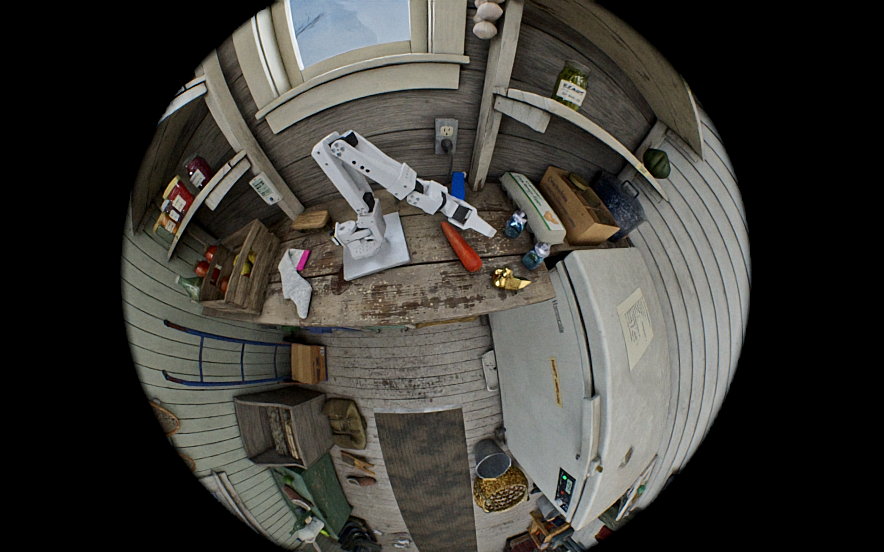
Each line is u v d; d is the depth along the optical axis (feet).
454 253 1.202
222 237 1.248
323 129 0.832
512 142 1.205
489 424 2.590
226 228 1.168
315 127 0.782
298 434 1.359
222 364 0.929
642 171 0.390
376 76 0.536
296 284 1.006
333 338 3.453
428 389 3.038
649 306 0.751
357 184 0.726
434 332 3.631
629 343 0.636
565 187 1.161
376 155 0.579
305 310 0.932
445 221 1.341
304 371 2.471
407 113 0.913
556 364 1.221
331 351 3.300
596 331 0.780
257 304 0.889
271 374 2.134
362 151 0.560
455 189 1.168
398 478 1.792
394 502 1.278
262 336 2.249
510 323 2.363
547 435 1.023
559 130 0.953
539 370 1.507
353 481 1.518
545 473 0.702
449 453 2.240
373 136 1.059
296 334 3.391
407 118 0.958
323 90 0.497
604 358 0.657
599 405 0.542
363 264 1.100
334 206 1.475
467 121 1.023
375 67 0.461
